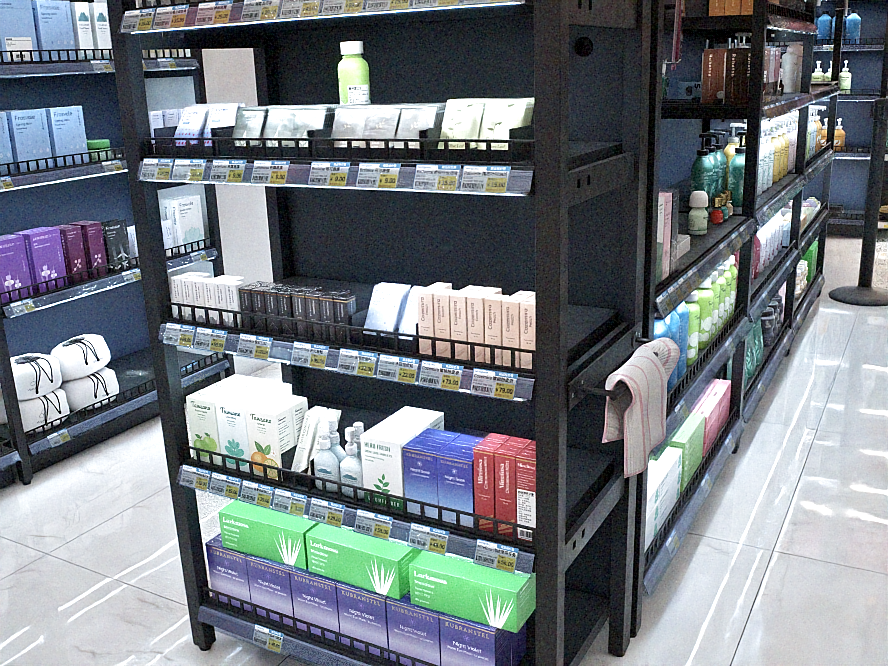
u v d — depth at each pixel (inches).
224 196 126.63
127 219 129.45
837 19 152.51
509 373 49.51
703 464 88.26
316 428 63.12
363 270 71.25
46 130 99.42
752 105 91.30
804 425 109.99
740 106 93.74
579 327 57.53
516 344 50.04
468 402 69.77
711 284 87.99
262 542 65.72
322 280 72.76
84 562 84.68
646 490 67.53
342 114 54.16
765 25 89.10
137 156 59.11
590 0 47.32
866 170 227.09
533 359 48.98
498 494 53.54
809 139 144.16
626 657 68.53
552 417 48.92
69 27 100.18
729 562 80.87
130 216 129.87
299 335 57.84
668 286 66.84
